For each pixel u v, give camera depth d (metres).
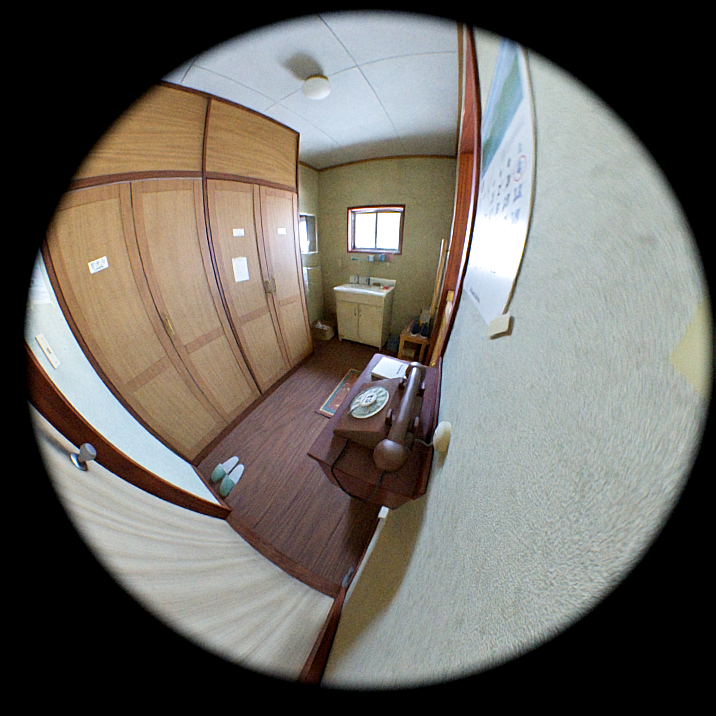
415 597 0.057
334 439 0.329
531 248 0.088
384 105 0.490
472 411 0.162
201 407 0.840
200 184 0.441
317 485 0.871
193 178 0.388
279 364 1.532
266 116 0.444
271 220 0.994
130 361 0.397
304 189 1.520
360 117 0.626
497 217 0.154
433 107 0.447
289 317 1.517
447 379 0.353
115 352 0.316
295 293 1.504
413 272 1.921
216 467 0.784
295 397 1.487
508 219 0.122
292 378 1.701
